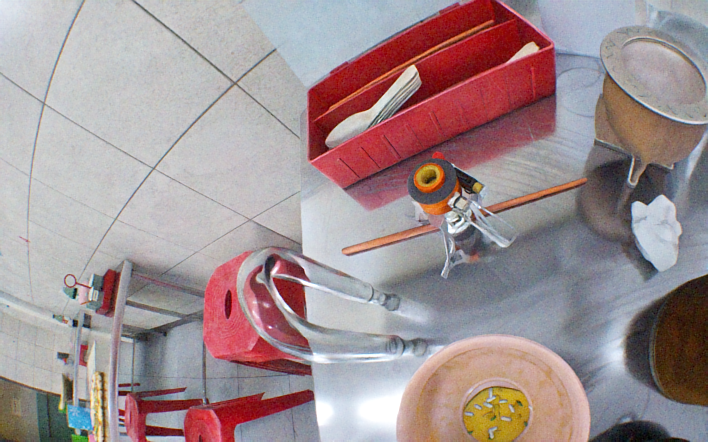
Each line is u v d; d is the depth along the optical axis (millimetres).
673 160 113
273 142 538
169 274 1012
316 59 399
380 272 264
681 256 126
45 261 767
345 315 266
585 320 158
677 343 89
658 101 91
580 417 103
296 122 505
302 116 451
